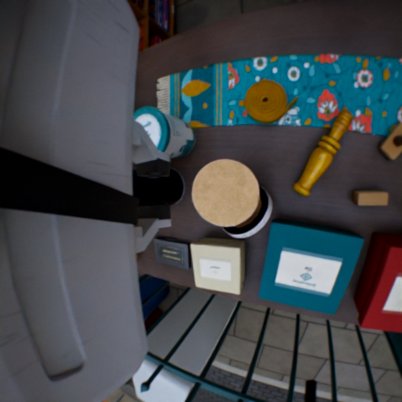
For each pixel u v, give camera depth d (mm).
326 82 241
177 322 1101
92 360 60
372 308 256
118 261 74
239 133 356
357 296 328
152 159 109
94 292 63
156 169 110
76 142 52
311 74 246
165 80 375
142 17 657
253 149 356
